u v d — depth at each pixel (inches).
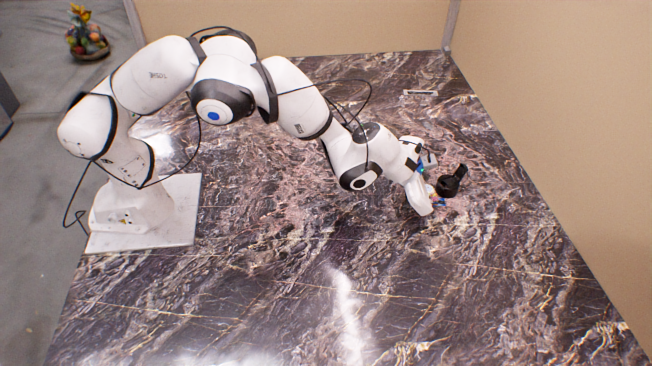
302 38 71.22
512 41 54.65
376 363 36.85
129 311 40.07
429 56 73.83
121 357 37.08
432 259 44.40
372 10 69.24
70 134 34.98
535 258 44.61
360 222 47.79
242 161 54.71
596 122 41.30
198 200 49.67
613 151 39.49
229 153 55.77
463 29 68.35
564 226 47.16
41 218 87.02
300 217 48.23
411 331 38.89
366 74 69.62
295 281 42.43
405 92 65.78
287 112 34.04
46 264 79.36
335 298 41.15
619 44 37.96
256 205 49.45
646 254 36.79
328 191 51.11
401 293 41.59
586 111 42.52
